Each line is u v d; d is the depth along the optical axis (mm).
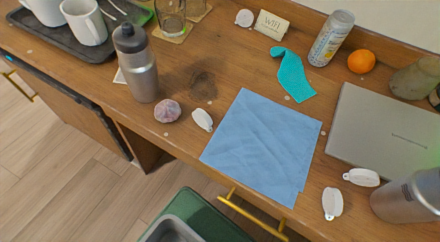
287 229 1167
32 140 1319
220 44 708
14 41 661
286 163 526
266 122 576
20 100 1440
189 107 589
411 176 407
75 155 1289
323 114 603
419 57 647
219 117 580
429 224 486
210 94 613
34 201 1166
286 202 486
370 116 588
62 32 685
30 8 656
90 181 1225
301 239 1149
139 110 576
